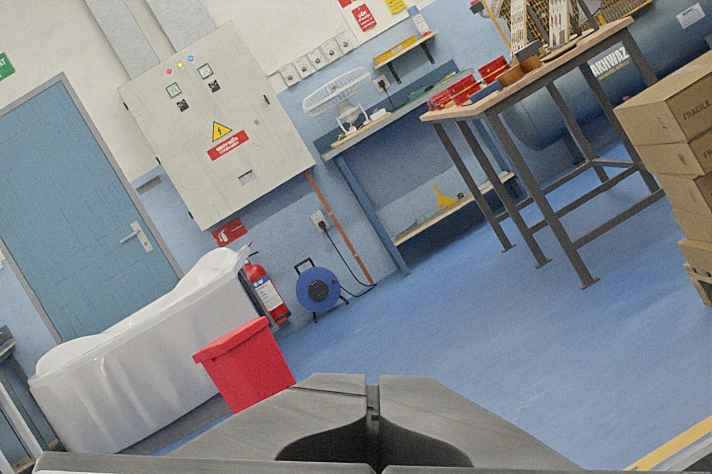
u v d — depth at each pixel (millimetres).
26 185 11149
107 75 11139
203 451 255
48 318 11198
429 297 9219
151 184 11185
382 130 10617
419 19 11129
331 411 274
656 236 7111
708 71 4682
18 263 11174
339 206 11255
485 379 6346
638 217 7820
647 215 7731
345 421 270
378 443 276
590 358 5693
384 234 10644
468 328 7603
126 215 11194
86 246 11188
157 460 226
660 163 5068
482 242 10141
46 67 11117
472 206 11297
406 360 7729
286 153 10971
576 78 10708
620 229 7792
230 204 10970
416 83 11222
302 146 10974
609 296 6491
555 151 11306
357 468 226
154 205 11196
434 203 11284
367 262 11282
